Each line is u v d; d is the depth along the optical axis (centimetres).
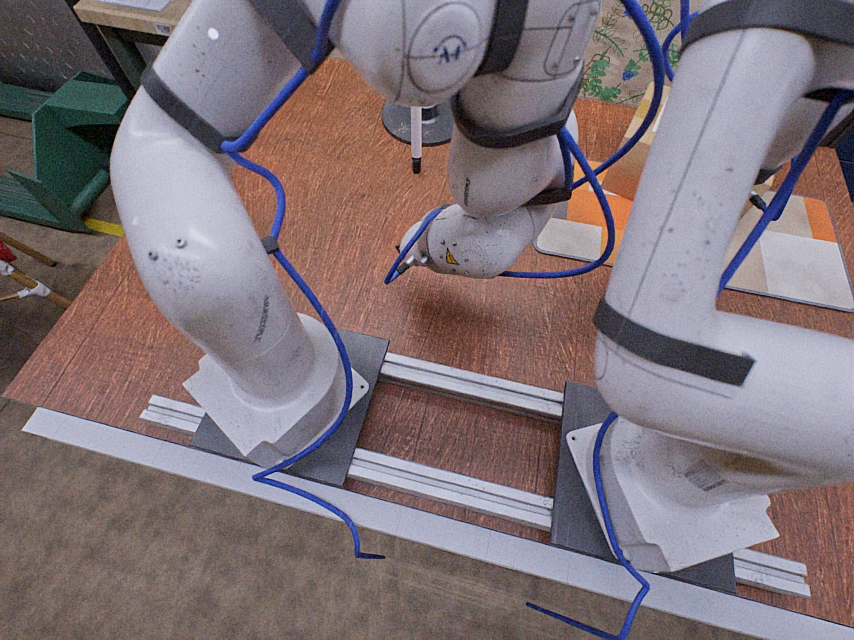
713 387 22.3
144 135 29.7
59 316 156.5
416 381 52.2
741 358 21.6
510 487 46.6
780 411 22.1
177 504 126.5
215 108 30.8
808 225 68.4
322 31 22.5
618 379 24.5
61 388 54.4
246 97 31.4
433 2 19.6
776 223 68.5
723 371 21.9
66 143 162.6
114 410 53.1
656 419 24.1
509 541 46.9
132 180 28.5
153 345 57.5
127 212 28.1
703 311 21.7
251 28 28.2
